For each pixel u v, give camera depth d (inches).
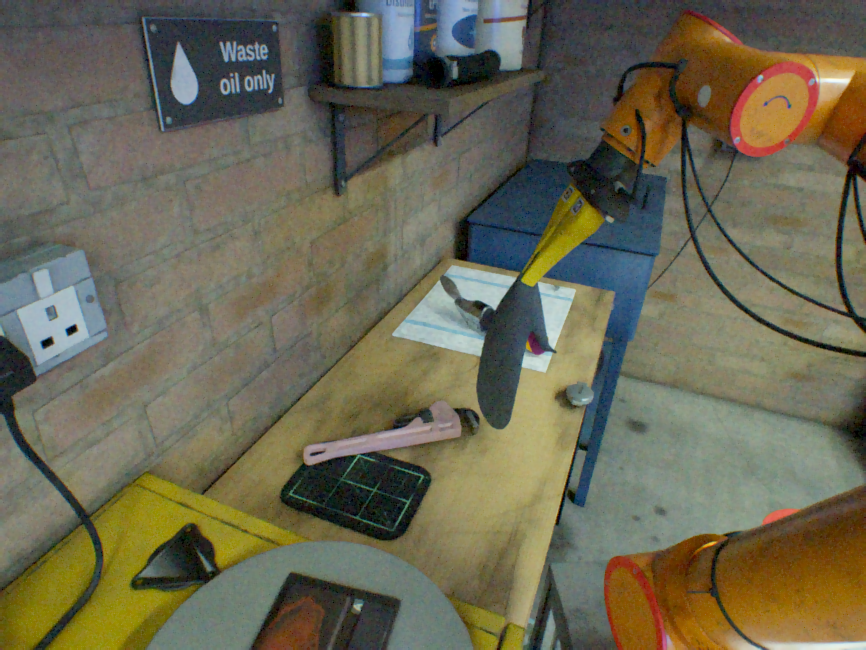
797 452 78.92
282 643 15.74
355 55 27.32
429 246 52.19
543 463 30.99
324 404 34.67
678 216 79.11
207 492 28.00
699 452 78.12
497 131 65.38
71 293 17.32
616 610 22.42
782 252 75.98
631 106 22.33
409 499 28.10
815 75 18.00
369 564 18.74
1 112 15.61
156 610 18.42
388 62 29.97
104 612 18.23
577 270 54.34
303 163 30.34
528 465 30.80
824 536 13.04
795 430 83.28
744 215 75.64
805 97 17.70
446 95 27.51
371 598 17.52
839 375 80.51
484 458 31.13
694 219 78.46
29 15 15.72
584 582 29.10
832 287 75.49
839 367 80.00
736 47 18.89
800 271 76.12
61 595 18.66
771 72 17.00
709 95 18.69
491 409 31.01
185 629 16.42
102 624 17.87
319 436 32.08
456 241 59.84
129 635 17.62
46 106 16.77
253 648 15.94
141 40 19.27
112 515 21.73
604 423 61.54
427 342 41.40
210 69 22.23
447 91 28.92
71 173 18.09
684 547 19.74
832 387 81.75
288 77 27.43
